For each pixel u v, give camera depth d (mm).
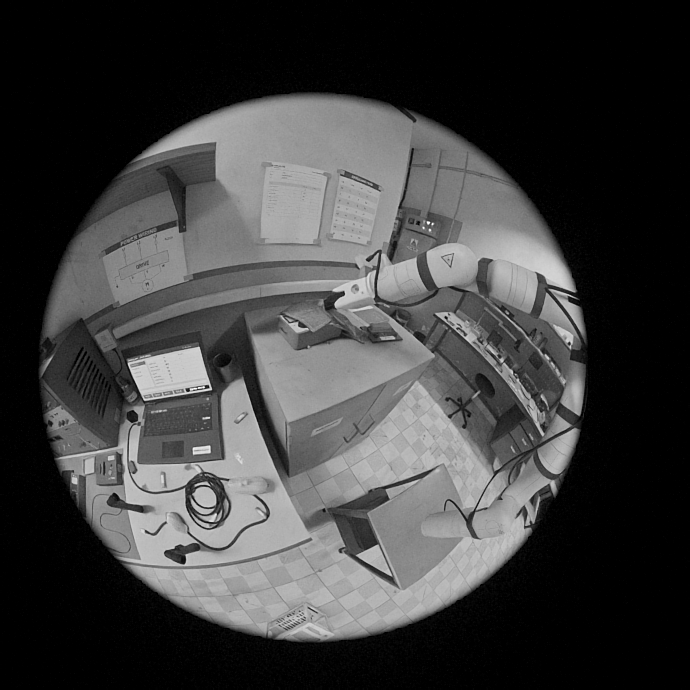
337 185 380
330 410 403
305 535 306
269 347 483
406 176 1325
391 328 634
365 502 808
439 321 1546
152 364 407
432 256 193
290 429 376
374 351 533
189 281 423
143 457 322
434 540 282
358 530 616
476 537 136
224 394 577
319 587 474
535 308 89
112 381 383
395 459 1221
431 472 485
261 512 329
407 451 1274
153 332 450
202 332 574
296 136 190
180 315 480
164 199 192
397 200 477
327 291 724
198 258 389
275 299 640
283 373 423
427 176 1065
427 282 221
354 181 375
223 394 577
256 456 449
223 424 499
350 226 525
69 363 145
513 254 727
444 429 1446
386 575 269
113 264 209
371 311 710
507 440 886
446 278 189
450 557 490
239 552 239
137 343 428
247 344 725
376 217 527
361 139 221
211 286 478
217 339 630
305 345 486
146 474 303
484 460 1143
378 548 698
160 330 464
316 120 140
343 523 712
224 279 486
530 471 99
